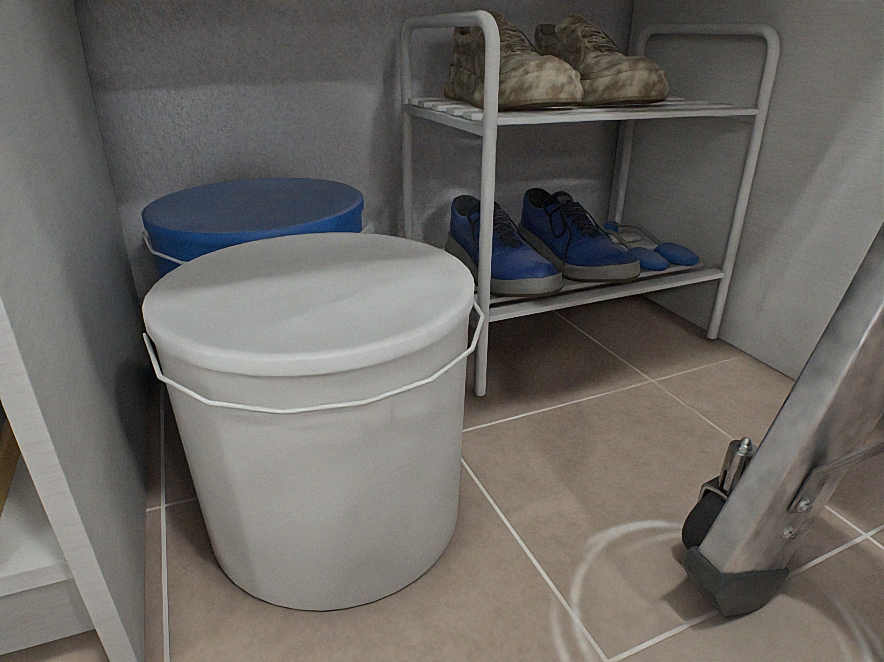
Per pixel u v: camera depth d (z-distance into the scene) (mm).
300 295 467
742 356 897
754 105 813
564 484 640
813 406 407
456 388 482
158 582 519
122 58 744
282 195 760
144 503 599
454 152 981
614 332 969
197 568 534
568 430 728
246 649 462
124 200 815
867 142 680
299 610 496
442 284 487
